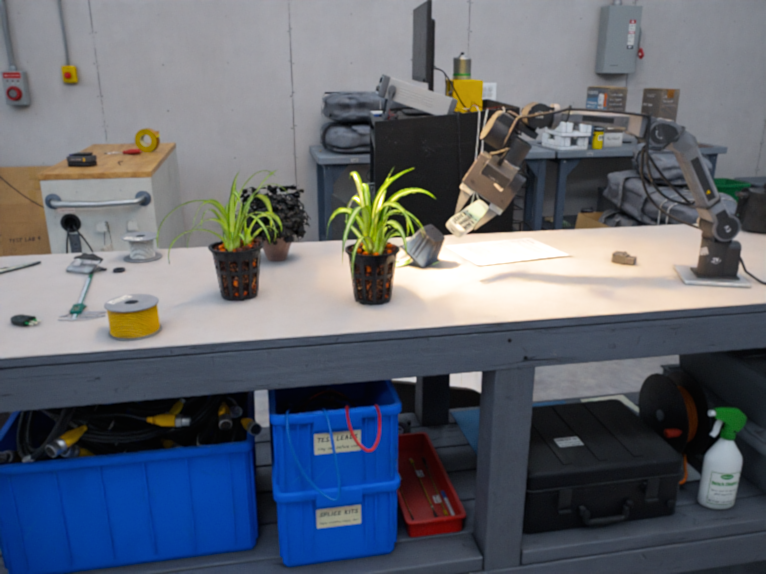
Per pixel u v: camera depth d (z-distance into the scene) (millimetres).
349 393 1845
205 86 4416
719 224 1555
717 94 5112
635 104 5014
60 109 4297
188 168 4559
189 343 1256
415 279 1625
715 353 1887
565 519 1633
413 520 1604
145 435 1426
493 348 1383
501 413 1440
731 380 1868
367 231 1424
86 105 4318
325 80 4545
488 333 1371
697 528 1656
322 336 1303
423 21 2954
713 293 1527
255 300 1481
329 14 4419
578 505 1626
